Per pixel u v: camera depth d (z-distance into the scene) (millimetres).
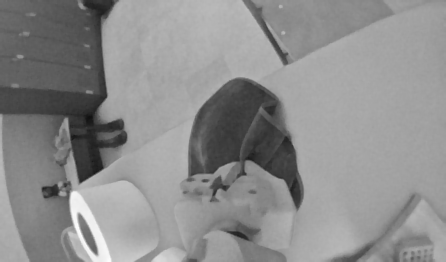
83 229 254
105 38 1774
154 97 1317
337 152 156
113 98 1619
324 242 157
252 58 945
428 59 90
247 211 84
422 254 65
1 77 719
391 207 120
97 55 1710
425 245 66
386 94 126
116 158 1609
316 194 166
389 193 123
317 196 165
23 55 918
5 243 577
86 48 1573
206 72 1090
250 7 444
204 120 224
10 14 748
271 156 177
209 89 1082
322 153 164
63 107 1444
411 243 82
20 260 621
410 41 101
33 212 951
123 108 1526
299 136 176
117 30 1637
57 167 1327
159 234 284
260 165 181
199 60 1114
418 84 103
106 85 1700
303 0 398
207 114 223
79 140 1640
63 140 1223
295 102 177
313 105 168
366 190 138
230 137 200
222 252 55
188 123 244
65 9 1390
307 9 396
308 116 171
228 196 88
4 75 745
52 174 1257
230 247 53
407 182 112
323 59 159
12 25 790
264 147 169
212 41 1065
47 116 1384
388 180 125
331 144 159
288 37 432
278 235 85
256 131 157
